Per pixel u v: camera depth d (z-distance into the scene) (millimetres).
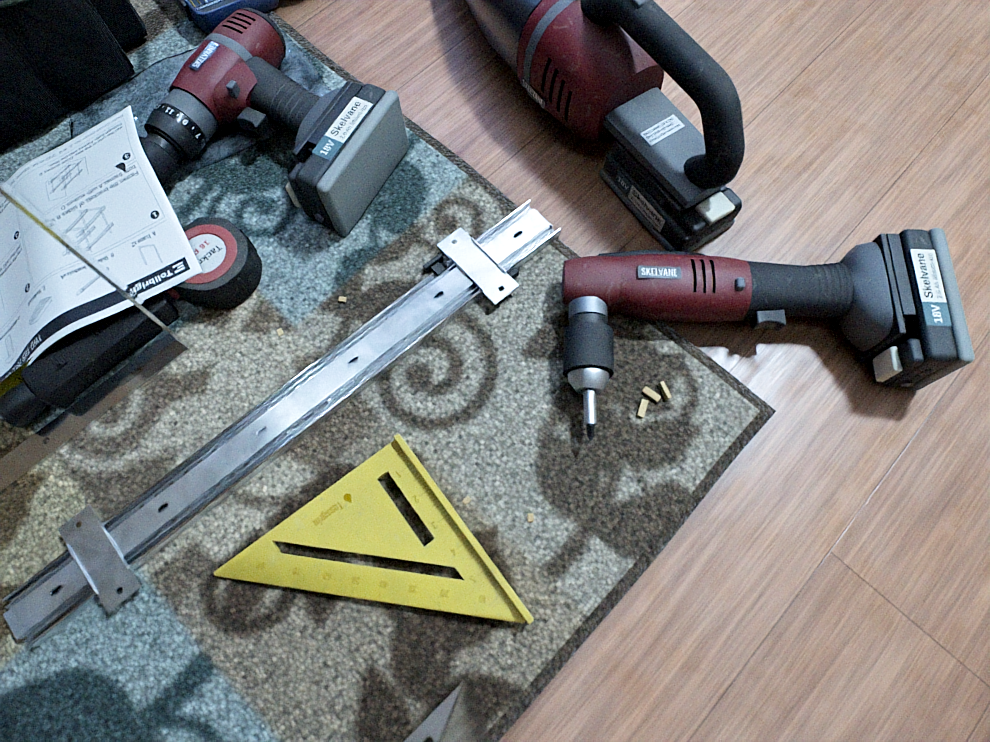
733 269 526
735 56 690
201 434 529
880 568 497
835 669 471
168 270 538
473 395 541
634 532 500
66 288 531
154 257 542
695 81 478
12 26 555
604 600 482
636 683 469
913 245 517
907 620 483
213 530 501
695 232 559
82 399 538
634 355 554
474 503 508
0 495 512
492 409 536
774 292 524
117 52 635
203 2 699
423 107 665
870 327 517
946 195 624
